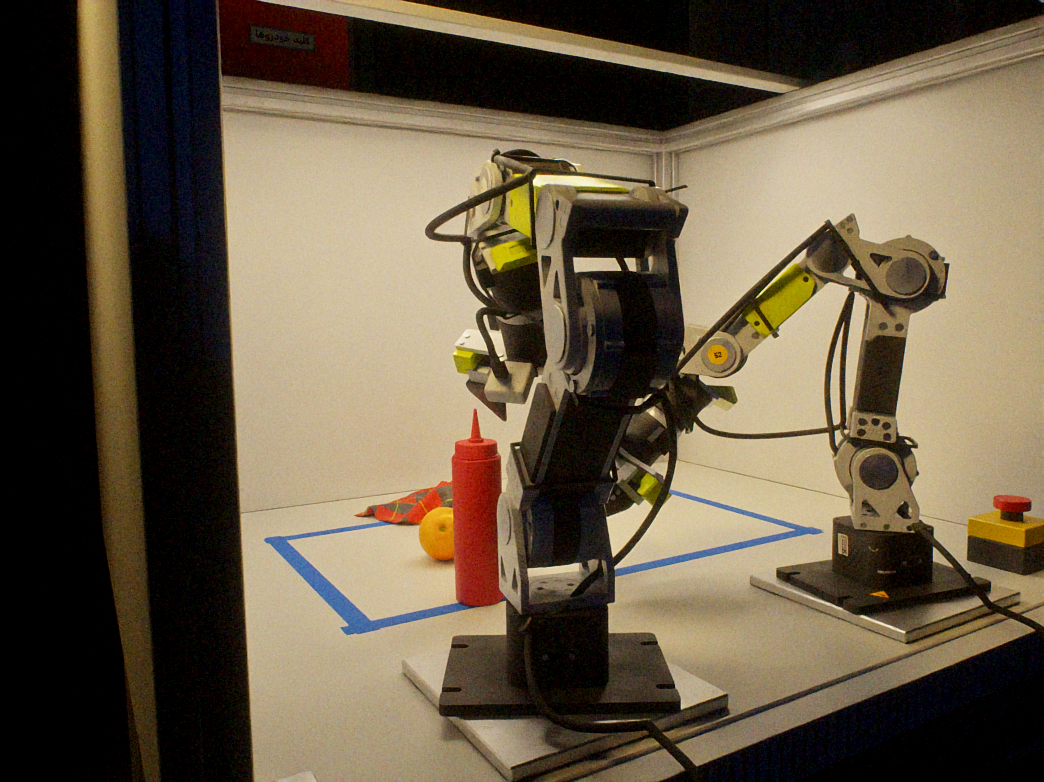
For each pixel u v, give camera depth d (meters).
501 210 0.635
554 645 0.603
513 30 1.008
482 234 0.706
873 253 0.793
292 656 0.717
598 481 0.601
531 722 0.572
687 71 1.175
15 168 4.873
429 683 0.636
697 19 2.032
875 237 1.213
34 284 4.793
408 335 1.367
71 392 5.111
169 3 0.382
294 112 1.232
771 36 2.056
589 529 0.613
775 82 1.243
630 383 0.483
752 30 2.030
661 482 0.823
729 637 0.745
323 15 1.410
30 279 4.786
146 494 0.384
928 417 1.153
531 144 1.462
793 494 1.318
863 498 0.813
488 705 0.582
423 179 1.362
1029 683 2.075
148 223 0.376
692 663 0.691
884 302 0.791
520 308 0.688
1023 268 1.025
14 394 4.953
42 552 2.719
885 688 0.644
